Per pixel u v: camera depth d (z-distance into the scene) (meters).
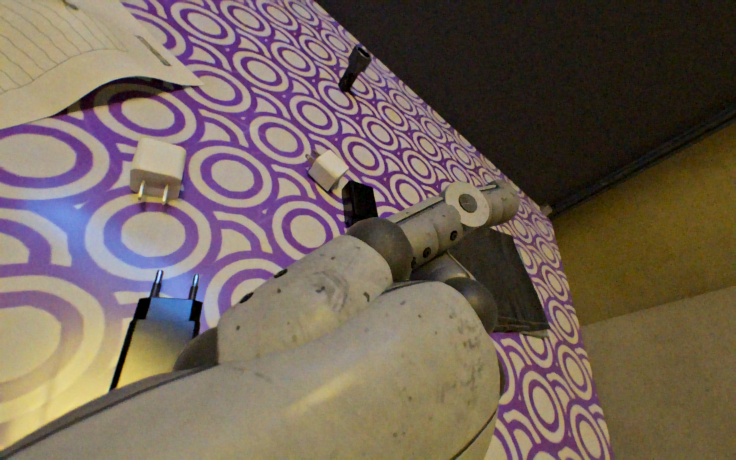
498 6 0.483
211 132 0.255
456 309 0.070
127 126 0.214
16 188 0.159
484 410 0.070
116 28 0.234
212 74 0.294
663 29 0.439
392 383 0.055
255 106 0.305
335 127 0.370
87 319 0.147
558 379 0.352
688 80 0.465
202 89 0.276
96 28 0.212
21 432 0.119
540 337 0.373
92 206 0.175
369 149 0.388
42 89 0.188
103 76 0.202
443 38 0.534
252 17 0.399
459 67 0.555
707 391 0.661
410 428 0.056
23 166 0.166
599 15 0.452
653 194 0.671
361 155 0.370
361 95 0.461
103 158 0.193
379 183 0.359
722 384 0.649
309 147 0.320
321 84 0.408
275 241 0.233
